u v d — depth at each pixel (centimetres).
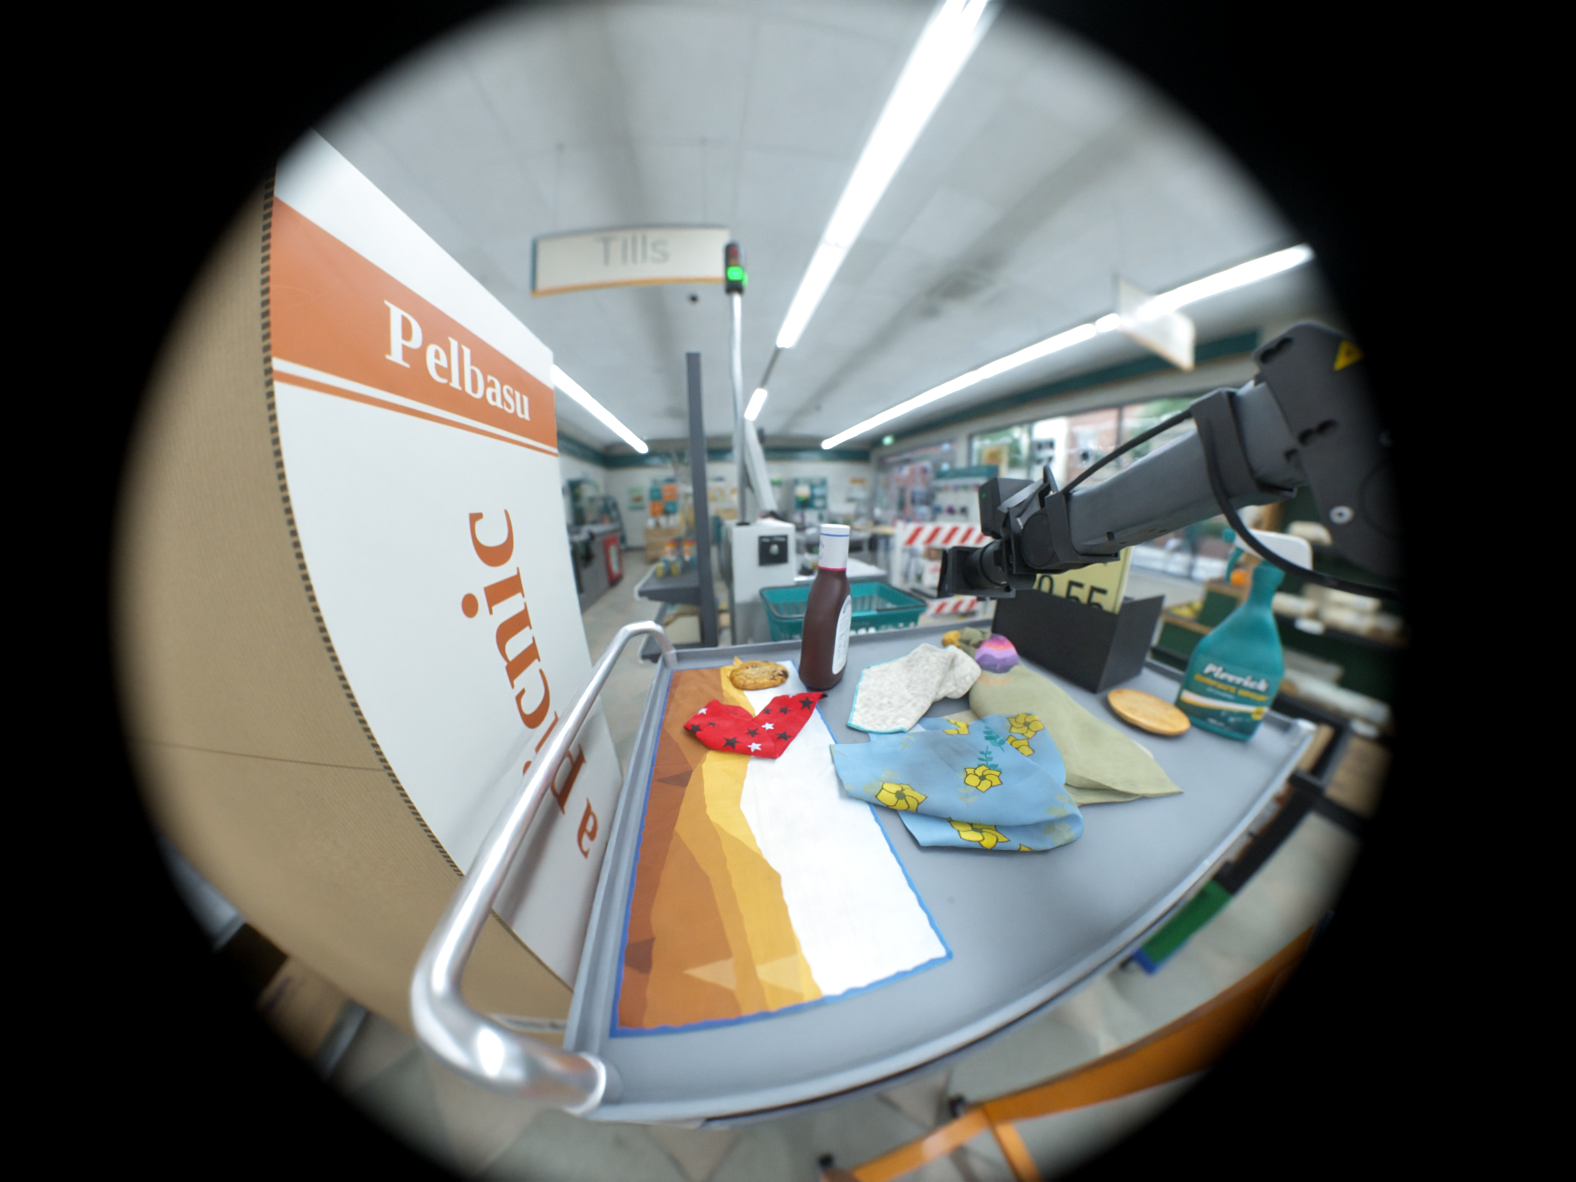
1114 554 22.3
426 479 20.4
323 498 12.1
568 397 458.9
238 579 10.3
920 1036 10.7
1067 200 107.3
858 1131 30.2
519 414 33.8
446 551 23.0
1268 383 6.8
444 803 19.1
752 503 122.3
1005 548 33.1
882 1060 9.1
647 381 443.3
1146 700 32.7
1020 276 184.7
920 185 123.3
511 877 24.2
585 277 116.9
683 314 274.9
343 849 16.7
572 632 49.2
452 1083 30.0
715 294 245.6
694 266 123.2
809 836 24.7
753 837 24.8
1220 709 24.7
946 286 215.7
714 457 925.9
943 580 51.1
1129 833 18.6
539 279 113.0
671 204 141.6
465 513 25.5
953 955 14.4
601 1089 7.6
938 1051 9.0
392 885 18.5
